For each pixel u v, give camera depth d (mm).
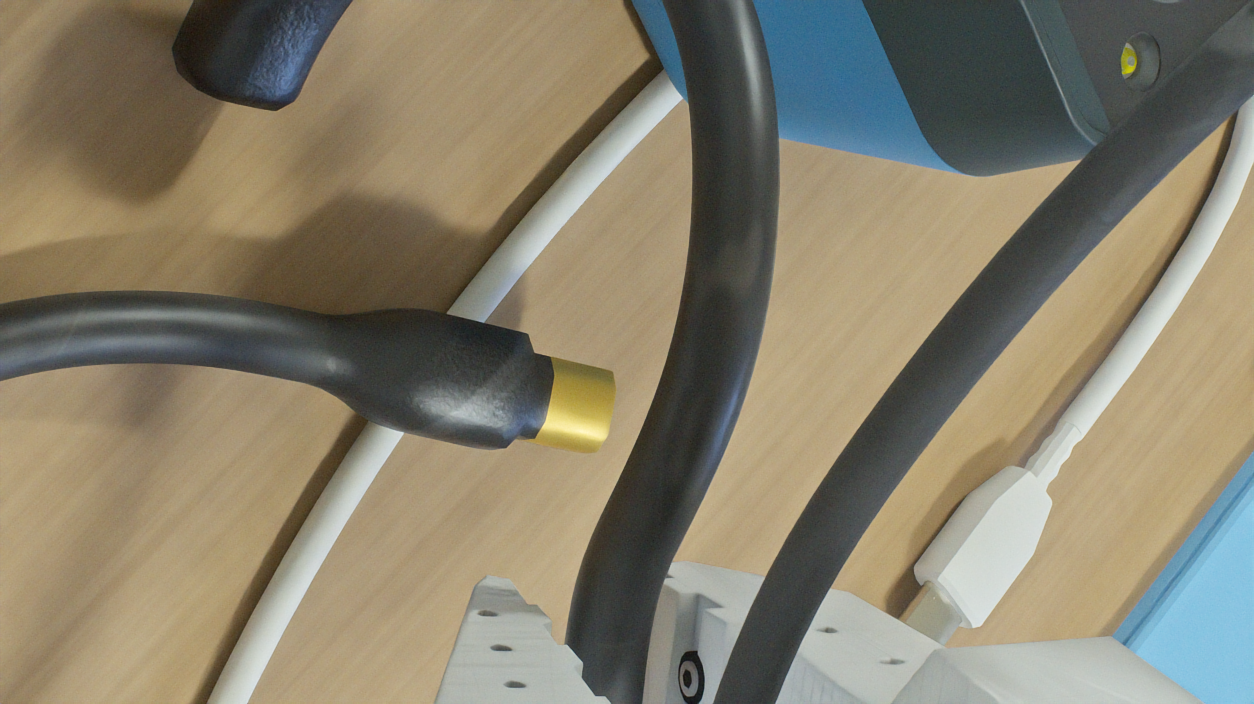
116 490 340
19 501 333
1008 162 335
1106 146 156
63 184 332
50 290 333
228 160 344
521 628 288
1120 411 434
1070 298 425
